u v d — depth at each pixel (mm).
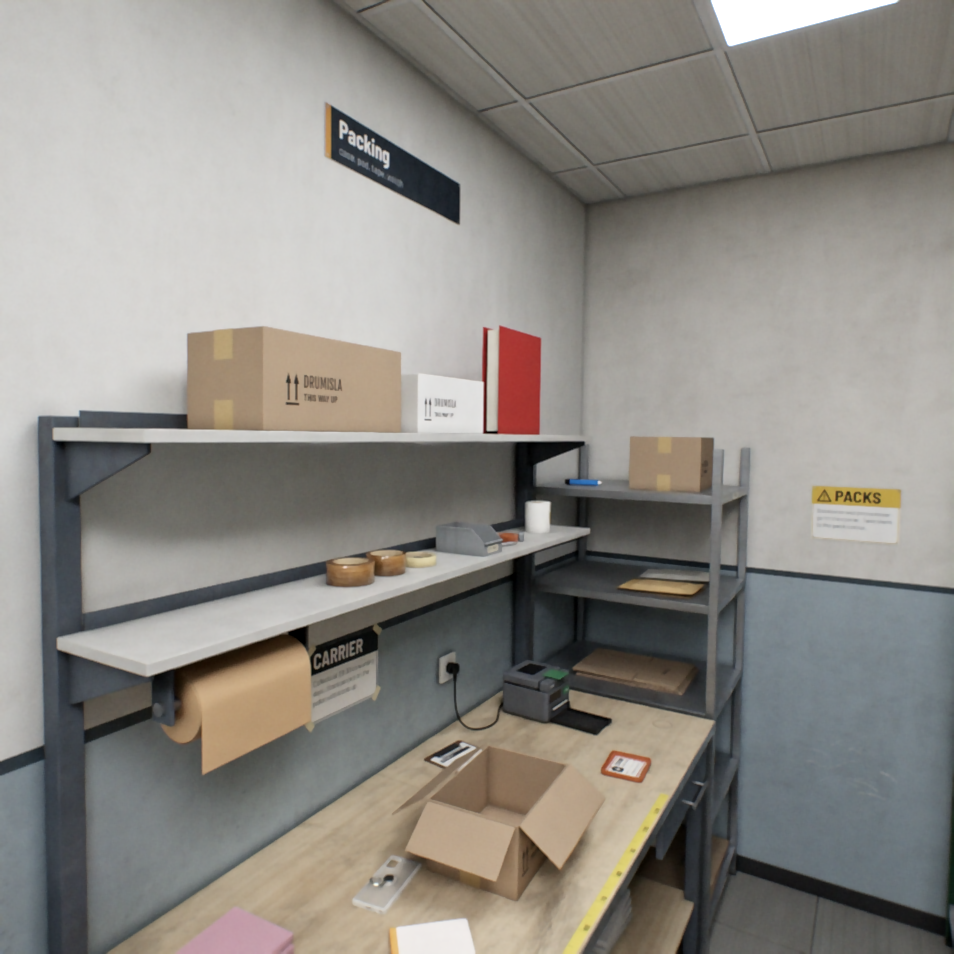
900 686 2565
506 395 2029
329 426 1313
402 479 1987
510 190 2488
